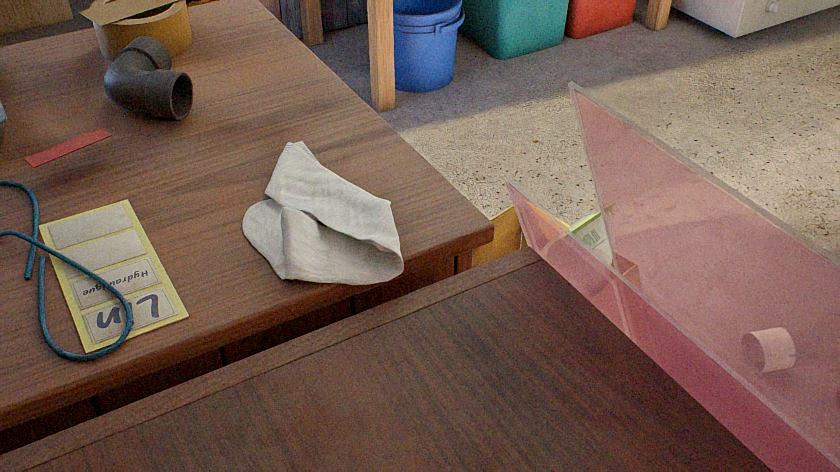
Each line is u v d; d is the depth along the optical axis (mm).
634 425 569
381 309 657
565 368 609
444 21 2514
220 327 621
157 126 840
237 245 695
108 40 930
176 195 749
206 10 1054
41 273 662
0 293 650
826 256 344
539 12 2767
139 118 852
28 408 571
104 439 561
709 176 388
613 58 2826
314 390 593
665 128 2480
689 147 2400
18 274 667
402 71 2605
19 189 757
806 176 2286
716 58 2822
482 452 552
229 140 820
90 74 924
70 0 3197
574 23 2900
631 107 2575
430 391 592
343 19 2971
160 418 574
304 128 837
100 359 596
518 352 621
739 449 554
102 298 643
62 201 742
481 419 573
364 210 723
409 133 2462
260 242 694
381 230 689
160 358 606
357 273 663
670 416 575
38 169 781
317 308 660
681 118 2524
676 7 3051
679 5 3035
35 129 835
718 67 2772
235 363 613
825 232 2098
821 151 2381
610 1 2906
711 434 563
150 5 946
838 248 2050
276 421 572
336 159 794
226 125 841
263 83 908
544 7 2766
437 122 2510
